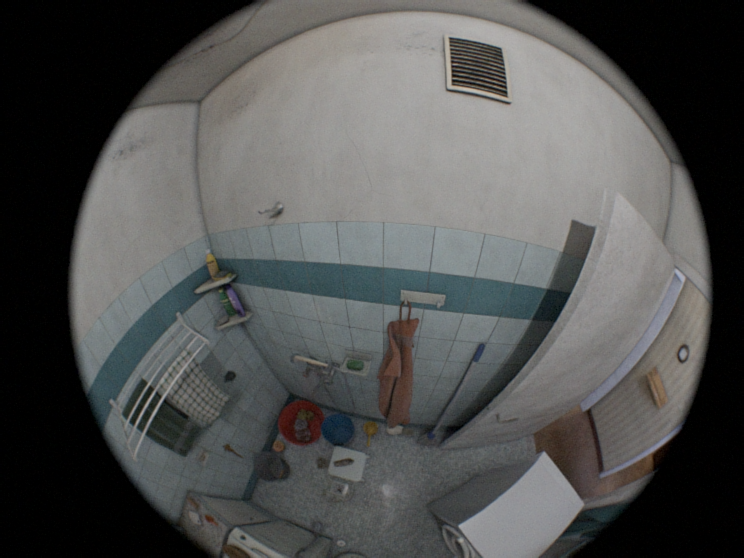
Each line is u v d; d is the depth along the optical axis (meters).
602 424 0.755
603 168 0.221
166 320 0.429
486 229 0.469
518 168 0.349
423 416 1.259
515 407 0.651
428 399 1.061
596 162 0.225
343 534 0.512
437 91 0.274
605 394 0.910
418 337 0.748
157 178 0.228
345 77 0.267
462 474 1.015
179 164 0.318
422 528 0.590
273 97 0.292
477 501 0.477
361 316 0.737
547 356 0.424
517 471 0.551
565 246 0.422
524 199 0.392
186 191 0.430
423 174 0.422
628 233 0.173
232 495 0.416
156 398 0.224
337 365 0.981
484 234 0.478
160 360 0.359
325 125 0.366
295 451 1.150
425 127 0.346
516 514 0.263
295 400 1.624
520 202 0.400
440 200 0.453
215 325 0.768
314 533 0.447
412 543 0.455
